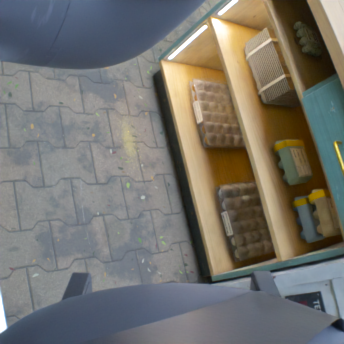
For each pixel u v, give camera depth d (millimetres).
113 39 161
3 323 327
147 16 153
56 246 1275
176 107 1632
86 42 158
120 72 1685
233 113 1755
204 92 1653
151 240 1493
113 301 57
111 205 1446
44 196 1309
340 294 947
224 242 1535
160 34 166
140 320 51
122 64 1707
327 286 981
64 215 1328
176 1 148
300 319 50
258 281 89
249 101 1390
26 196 1273
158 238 1513
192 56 1707
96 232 1375
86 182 1420
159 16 154
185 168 1569
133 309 54
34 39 149
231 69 1395
